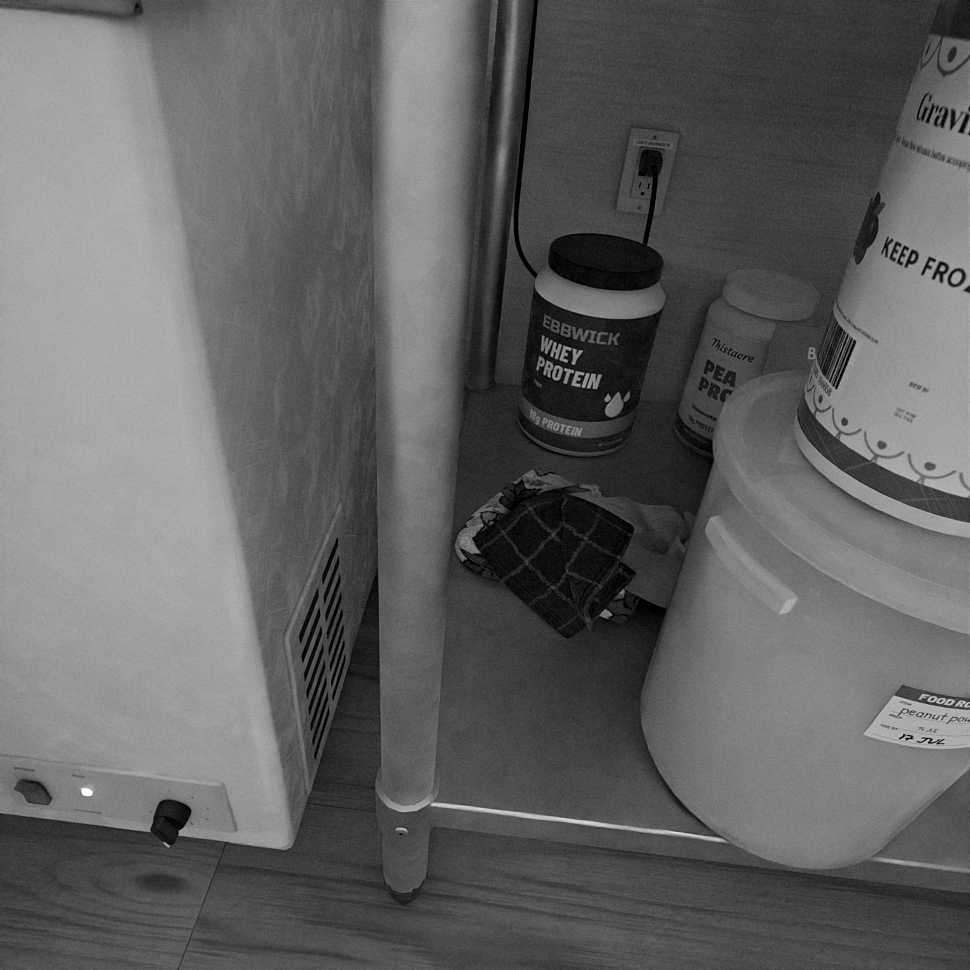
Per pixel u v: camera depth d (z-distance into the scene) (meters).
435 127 0.232
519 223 1.041
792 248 1.031
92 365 0.308
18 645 0.441
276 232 0.380
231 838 0.585
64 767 0.528
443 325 0.279
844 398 0.365
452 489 0.343
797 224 1.010
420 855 0.573
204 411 0.324
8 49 0.234
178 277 0.284
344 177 0.504
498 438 0.930
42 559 0.389
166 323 0.293
